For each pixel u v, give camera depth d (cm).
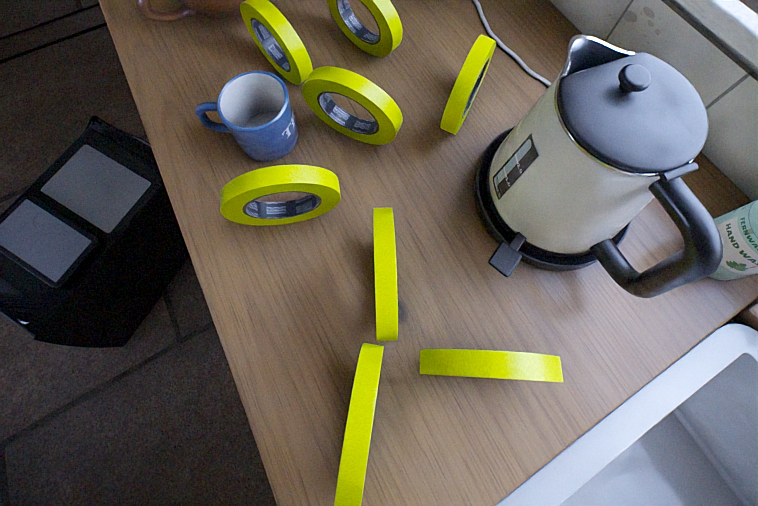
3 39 182.3
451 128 54.1
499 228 51.9
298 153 58.5
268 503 112.1
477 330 48.4
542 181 41.8
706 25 50.7
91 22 186.8
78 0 193.0
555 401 45.3
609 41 64.3
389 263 39.8
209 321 132.0
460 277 51.1
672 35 55.1
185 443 117.9
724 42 51.1
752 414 52.4
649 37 58.1
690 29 52.7
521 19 69.7
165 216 119.0
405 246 52.8
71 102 168.0
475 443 43.6
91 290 105.2
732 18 48.0
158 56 66.0
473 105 62.2
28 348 128.5
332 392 45.6
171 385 124.1
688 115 36.0
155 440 118.2
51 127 162.9
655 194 35.8
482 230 53.7
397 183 56.6
